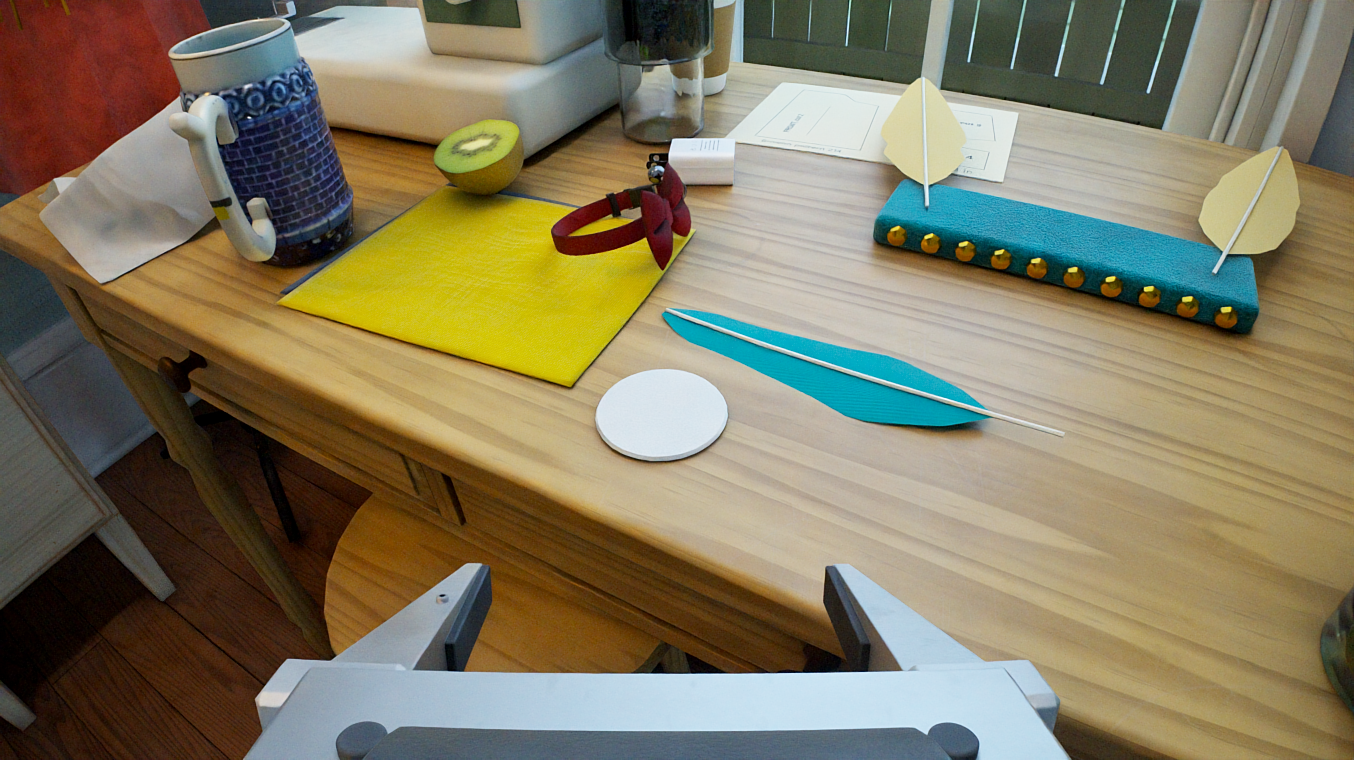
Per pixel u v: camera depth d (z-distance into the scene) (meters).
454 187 0.494
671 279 0.393
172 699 0.988
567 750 0.059
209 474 0.766
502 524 0.386
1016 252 0.369
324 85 0.562
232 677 1.015
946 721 0.086
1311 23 0.446
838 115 0.559
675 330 0.356
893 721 0.086
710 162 0.464
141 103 0.780
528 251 0.422
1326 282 0.363
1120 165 0.478
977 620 0.229
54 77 0.715
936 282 0.377
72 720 0.958
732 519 0.266
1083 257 0.357
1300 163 0.481
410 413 0.321
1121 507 0.259
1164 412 0.295
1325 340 0.325
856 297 0.370
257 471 1.338
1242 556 0.238
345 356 0.356
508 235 0.439
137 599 1.123
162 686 1.003
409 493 0.435
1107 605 0.229
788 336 0.348
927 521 0.260
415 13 0.649
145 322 0.423
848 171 0.483
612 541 0.277
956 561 0.247
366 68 0.531
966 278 0.379
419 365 0.347
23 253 0.501
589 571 0.366
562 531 0.354
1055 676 0.212
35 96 0.733
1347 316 0.339
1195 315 0.337
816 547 0.255
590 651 0.532
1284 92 0.496
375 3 0.940
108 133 0.760
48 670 1.021
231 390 0.490
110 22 0.723
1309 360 0.314
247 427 1.270
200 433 0.744
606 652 0.530
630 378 0.326
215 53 0.340
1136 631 0.221
